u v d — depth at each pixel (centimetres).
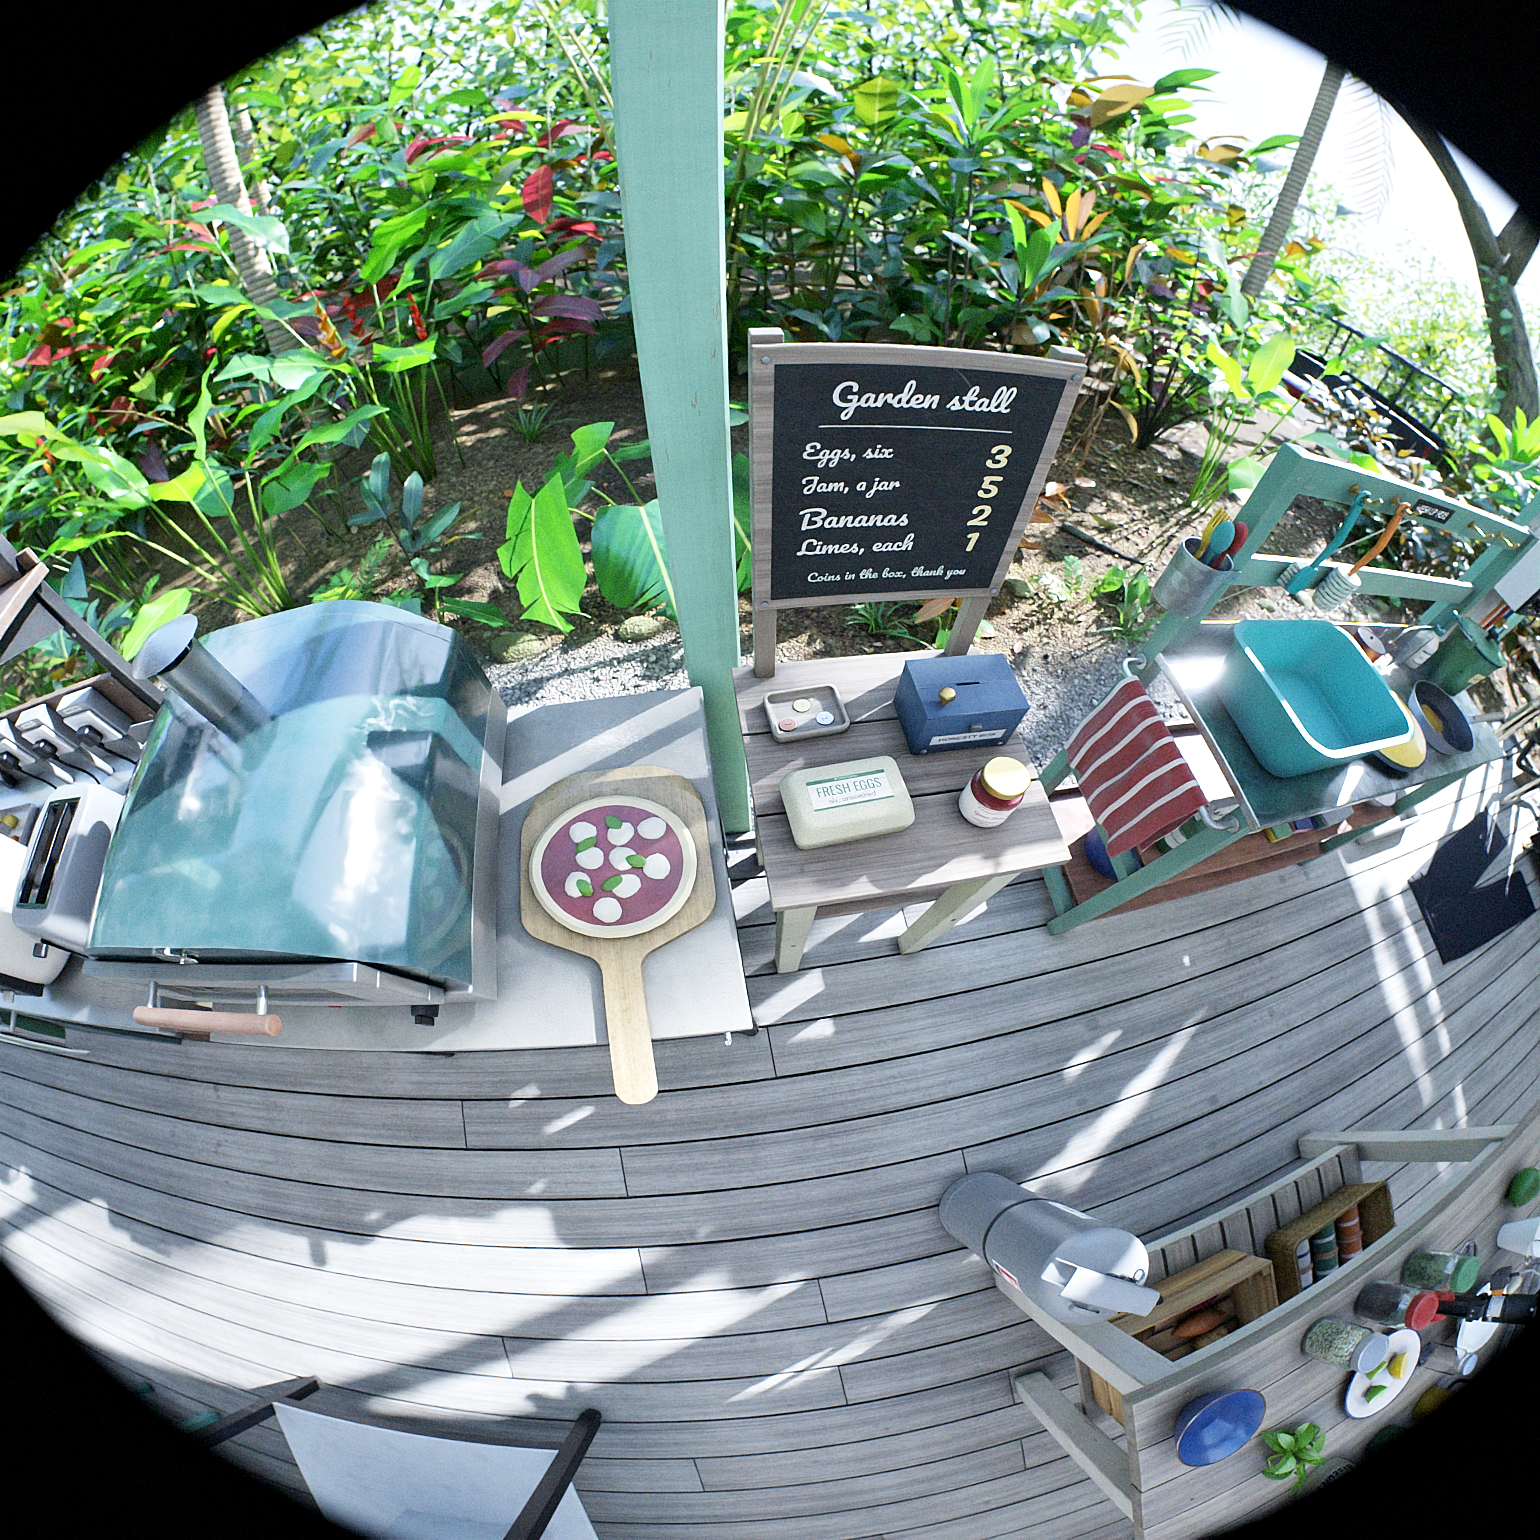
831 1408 84.4
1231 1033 137.2
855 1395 86.6
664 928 73.7
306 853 45.7
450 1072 128.2
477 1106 124.2
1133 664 103.2
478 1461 54.5
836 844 78.0
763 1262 107.8
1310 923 154.8
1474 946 145.0
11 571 34.4
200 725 50.1
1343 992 141.3
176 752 48.0
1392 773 85.5
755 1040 138.5
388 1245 99.6
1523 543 72.1
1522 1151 46.8
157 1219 84.6
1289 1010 139.6
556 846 78.1
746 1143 124.4
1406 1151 80.0
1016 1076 133.9
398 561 259.1
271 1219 96.5
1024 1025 141.1
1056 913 157.9
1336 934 152.2
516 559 169.1
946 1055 137.1
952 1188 116.5
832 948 151.9
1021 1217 84.1
